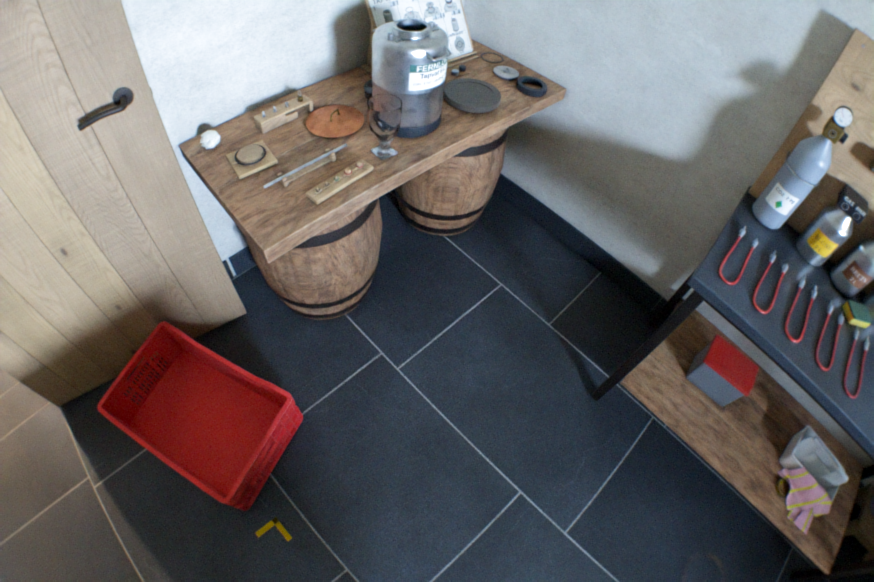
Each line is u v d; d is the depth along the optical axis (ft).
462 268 6.342
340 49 4.708
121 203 3.382
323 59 4.644
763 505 3.864
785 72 3.118
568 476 4.737
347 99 4.587
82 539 3.705
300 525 4.217
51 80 2.279
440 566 4.097
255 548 4.014
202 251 4.396
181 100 3.737
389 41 3.477
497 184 7.194
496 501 4.537
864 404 2.580
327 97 4.592
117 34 2.382
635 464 4.843
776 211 3.467
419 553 4.163
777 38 2.996
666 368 4.830
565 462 4.833
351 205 3.741
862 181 2.878
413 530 4.300
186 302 4.779
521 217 7.035
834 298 3.210
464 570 4.086
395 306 5.890
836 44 2.588
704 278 3.176
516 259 6.520
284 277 4.660
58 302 3.589
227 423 4.724
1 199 2.558
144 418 4.614
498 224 6.900
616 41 4.310
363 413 5.016
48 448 4.216
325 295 5.006
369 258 5.028
